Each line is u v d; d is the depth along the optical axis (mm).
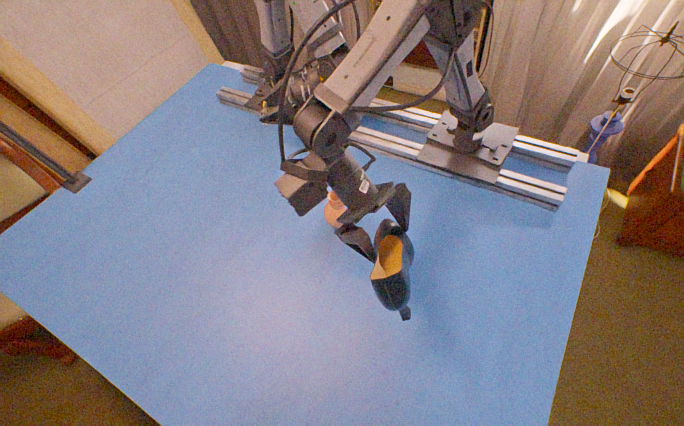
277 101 889
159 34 1745
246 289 735
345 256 748
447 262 710
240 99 1039
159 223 865
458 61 524
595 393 1249
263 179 902
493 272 686
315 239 781
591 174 783
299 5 661
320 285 718
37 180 1297
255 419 596
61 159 1783
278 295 718
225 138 1011
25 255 862
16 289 810
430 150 822
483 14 1615
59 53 1476
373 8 1867
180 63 1853
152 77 1765
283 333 672
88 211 919
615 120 1289
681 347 1298
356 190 551
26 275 828
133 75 1698
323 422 580
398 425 564
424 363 611
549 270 674
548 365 585
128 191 942
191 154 992
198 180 931
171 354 678
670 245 1384
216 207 870
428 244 738
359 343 644
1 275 837
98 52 1574
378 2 1830
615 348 1319
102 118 1642
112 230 872
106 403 1446
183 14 1803
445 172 821
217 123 1054
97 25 1548
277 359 647
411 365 612
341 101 448
